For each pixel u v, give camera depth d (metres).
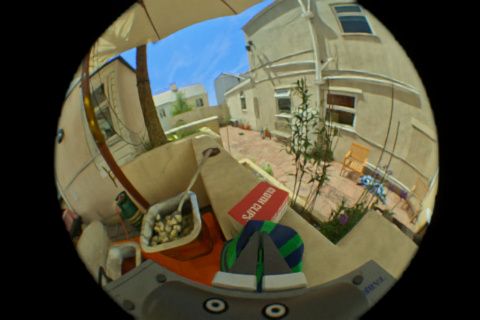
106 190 0.827
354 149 2.432
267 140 5.440
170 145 0.853
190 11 0.355
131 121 1.009
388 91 0.836
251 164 2.564
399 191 1.059
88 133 0.432
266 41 3.227
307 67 2.639
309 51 2.204
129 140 0.936
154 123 1.106
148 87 0.898
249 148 4.875
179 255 0.186
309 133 3.185
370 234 0.103
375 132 1.654
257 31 3.162
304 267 0.113
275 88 4.309
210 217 0.362
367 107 1.631
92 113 0.115
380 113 1.331
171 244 0.149
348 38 0.898
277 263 0.056
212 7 0.387
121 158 0.922
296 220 0.196
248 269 0.053
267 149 4.560
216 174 0.377
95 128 0.149
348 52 1.230
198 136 0.906
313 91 2.949
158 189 0.912
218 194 0.293
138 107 1.257
